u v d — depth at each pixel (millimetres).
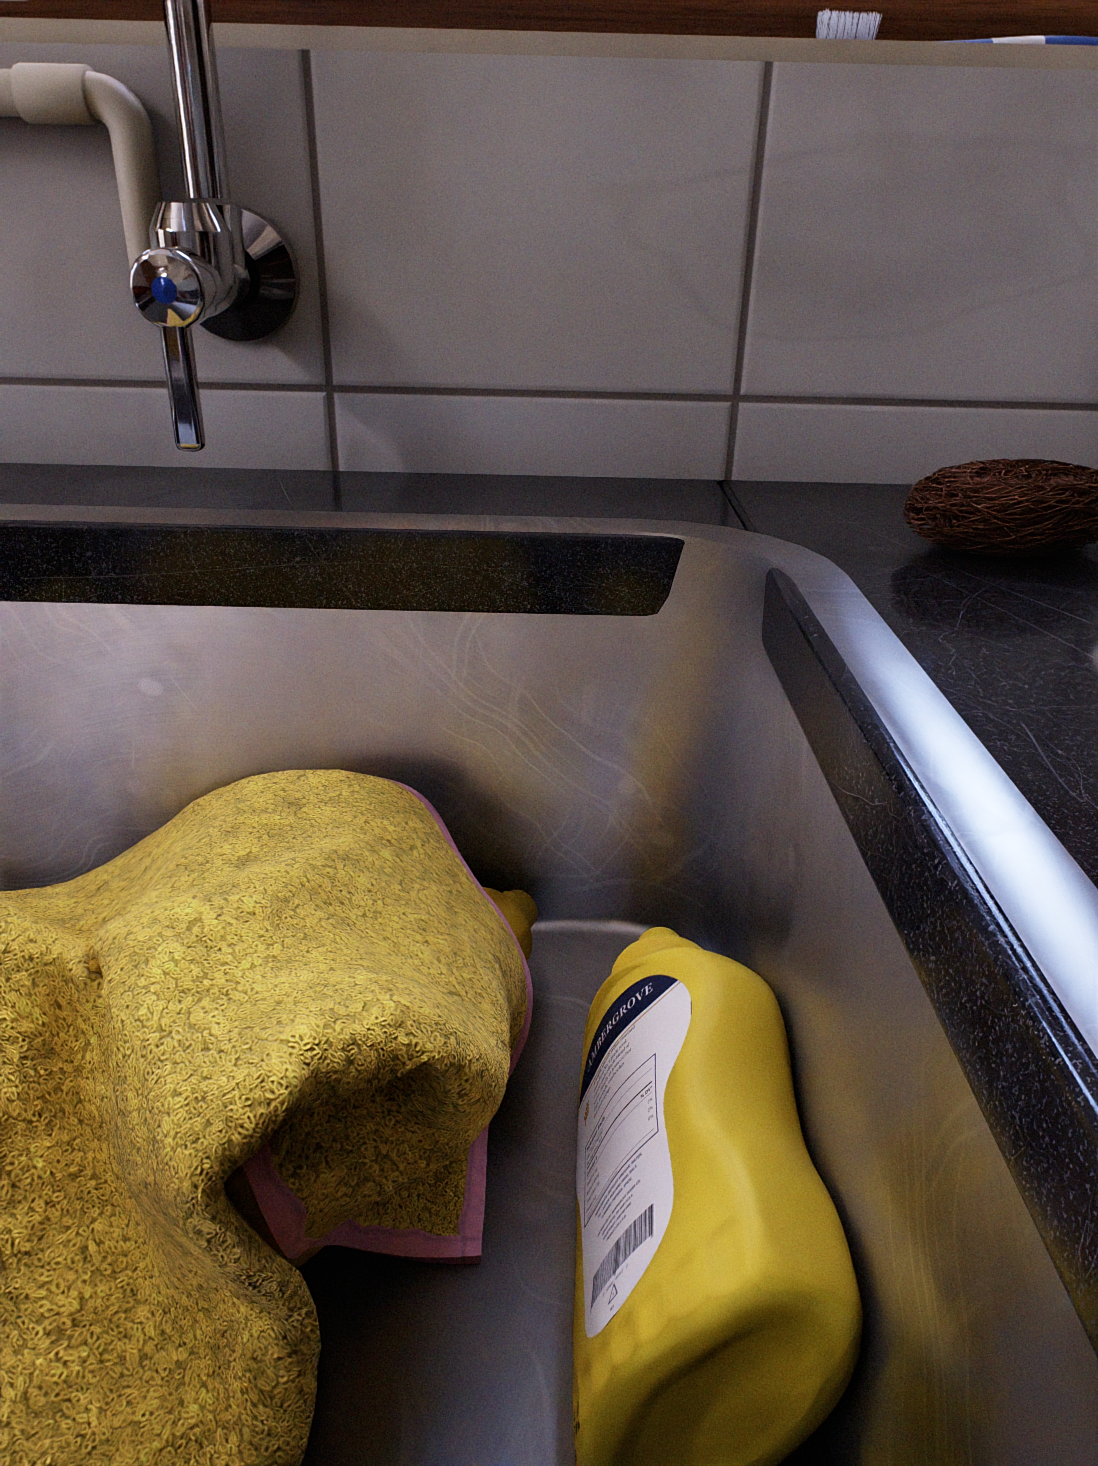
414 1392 308
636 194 471
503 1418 302
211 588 442
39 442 523
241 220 451
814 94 453
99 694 463
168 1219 232
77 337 500
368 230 478
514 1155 386
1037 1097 176
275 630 451
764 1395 254
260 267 473
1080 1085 165
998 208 473
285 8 523
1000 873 213
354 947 298
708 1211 261
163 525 432
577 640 452
